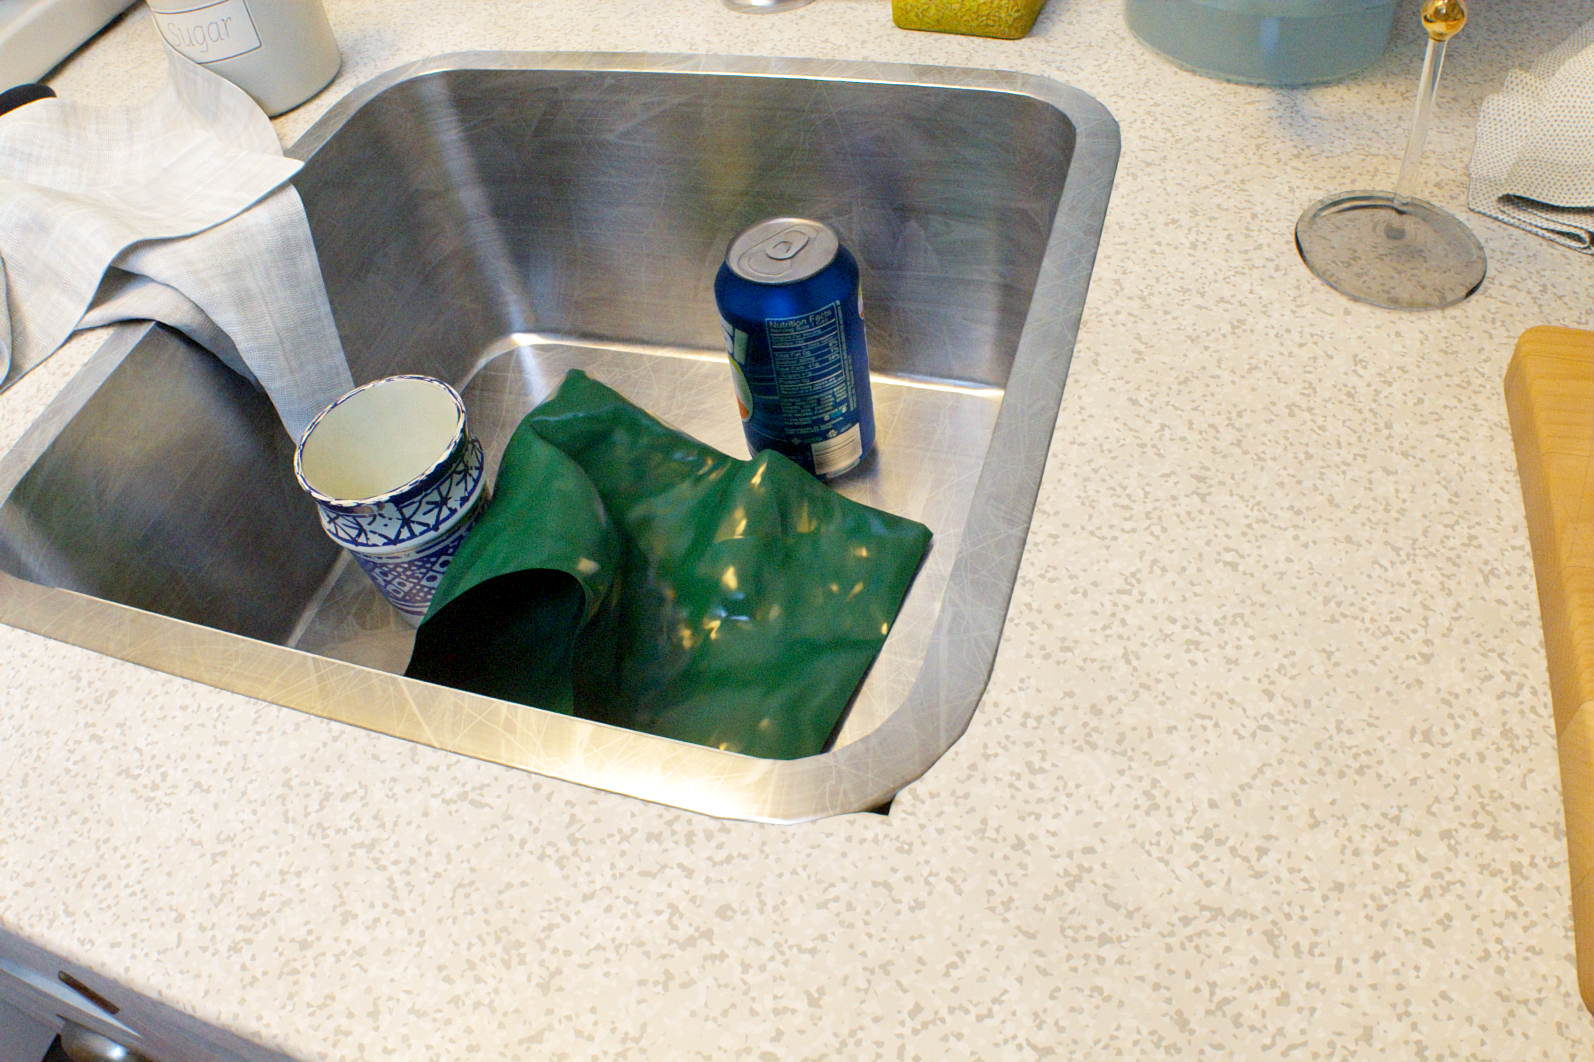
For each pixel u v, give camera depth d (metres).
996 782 0.298
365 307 0.588
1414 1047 0.243
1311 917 0.266
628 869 0.291
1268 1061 0.246
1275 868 0.275
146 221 0.489
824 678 0.508
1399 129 0.470
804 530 0.563
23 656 0.352
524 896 0.288
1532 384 0.340
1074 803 0.292
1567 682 0.283
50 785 0.319
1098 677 0.315
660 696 0.510
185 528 0.492
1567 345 0.349
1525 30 0.522
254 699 0.334
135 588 0.468
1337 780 0.288
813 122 0.545
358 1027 0.268
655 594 0.554
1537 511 0.322
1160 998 0.258
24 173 0.525
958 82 0.514
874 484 0.592
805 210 0.581
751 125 0.555
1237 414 0.371
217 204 0.509
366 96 0.565
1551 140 0.429
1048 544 0.345
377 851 0.299
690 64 0.547
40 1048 1.065
